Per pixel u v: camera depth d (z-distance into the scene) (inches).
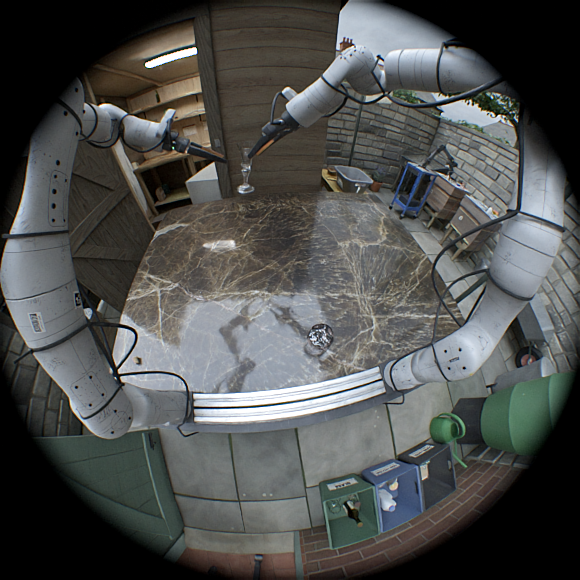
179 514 17.25
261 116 29.33
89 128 4.11
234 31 11.30
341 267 30.14
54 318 3.21
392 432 34.12
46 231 2.56
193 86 46.34
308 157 39.96
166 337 21.88
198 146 14.49
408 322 24.24
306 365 20.91
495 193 49.21
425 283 28.83
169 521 13.29
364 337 23.03
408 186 109.64
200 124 65.63
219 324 23.64
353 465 29.69
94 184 21.84
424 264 31.80
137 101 41.20
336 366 20.82
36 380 14.87
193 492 22.86
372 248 33.42
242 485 26.24
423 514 12.93
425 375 11.68
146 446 23.68
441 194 70.25
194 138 71.56
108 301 30.86
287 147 37.03
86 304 43.25
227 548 13.29
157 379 18.27
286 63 18.89
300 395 17.46
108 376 6.07
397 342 22.45
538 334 26.04
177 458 28.07
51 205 2.52
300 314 24.95
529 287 4.02
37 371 16.12
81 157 15.85
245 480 27.21
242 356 21.29
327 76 6.96
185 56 24.81
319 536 15.66
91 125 4.09
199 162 85.88
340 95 8.24
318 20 10.34
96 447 12.34
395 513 16.29
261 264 30.03
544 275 3.28
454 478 16.34
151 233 48.04
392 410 37.72
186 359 20.41
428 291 27.76
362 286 27.97
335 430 35.82
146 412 8.93
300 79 22.33
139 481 15.74
